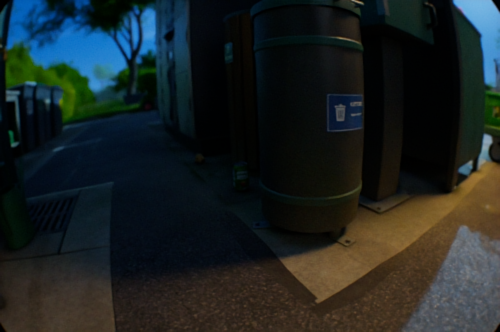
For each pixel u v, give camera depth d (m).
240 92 1.180
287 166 0.648
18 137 2.360
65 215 0.927
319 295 0.510
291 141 0.623
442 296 0.412
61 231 0.775
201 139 1.640
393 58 0.774
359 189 0.694
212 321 0.454
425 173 1.181
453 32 0.715
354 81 0.581
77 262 0.609
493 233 0.562
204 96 1.577
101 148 2.260
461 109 0.814
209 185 1.199
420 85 1.010
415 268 0.532
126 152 1.989
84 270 0.579
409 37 0.694
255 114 1.182
